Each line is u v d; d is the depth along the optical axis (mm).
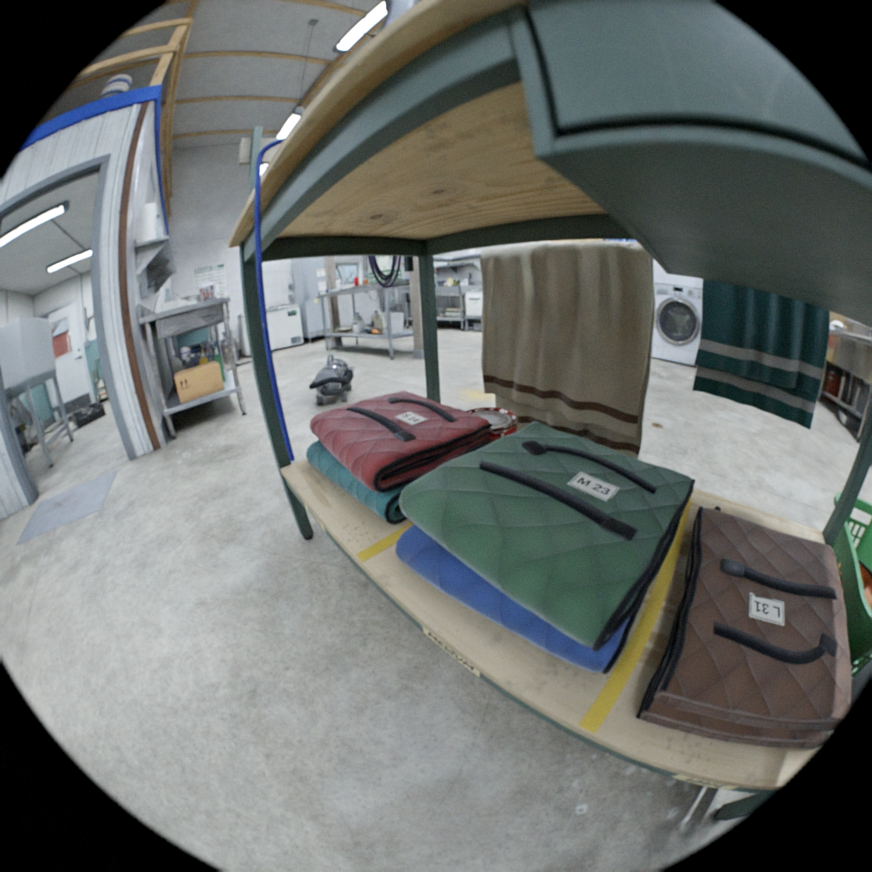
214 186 3883
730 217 109
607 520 346
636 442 768
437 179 395
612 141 79
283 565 768
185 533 839
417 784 261
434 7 61
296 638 550
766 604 198
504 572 312
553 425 949
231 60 1370
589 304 716
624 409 737
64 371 2677
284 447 763
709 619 227
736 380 517
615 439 808
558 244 726
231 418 1979
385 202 492
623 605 235
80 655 232
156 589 578
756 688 110
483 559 336
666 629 283
